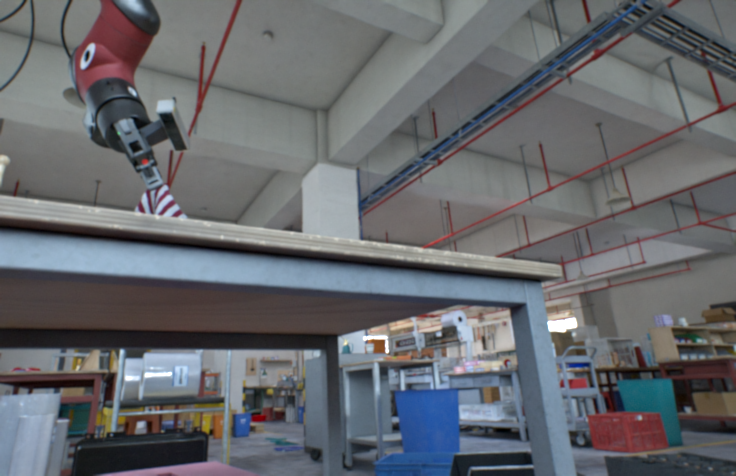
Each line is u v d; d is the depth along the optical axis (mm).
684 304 11814
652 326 12424
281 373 13649
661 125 5375
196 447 1793
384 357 3869
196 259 426
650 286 12594
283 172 6999
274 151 5294
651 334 5736
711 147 5948
